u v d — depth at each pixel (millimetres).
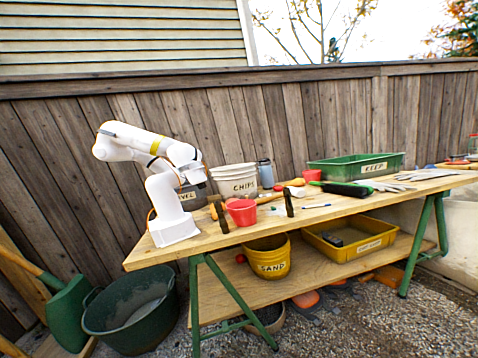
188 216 564
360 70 1187
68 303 800
